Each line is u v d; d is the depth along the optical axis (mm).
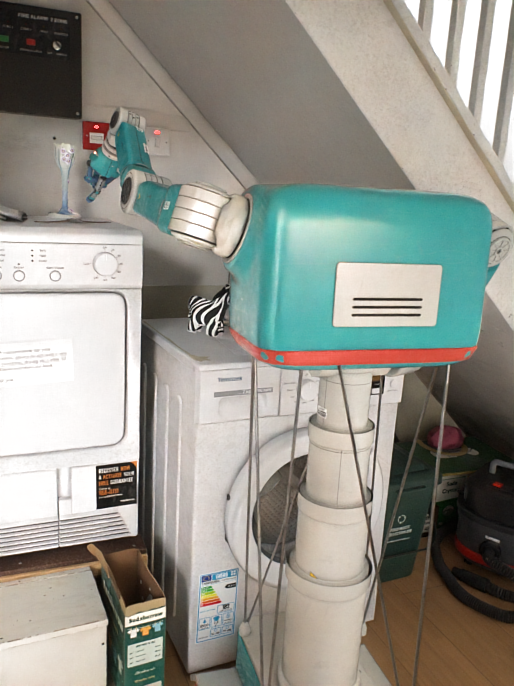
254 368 1159
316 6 1246
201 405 1465
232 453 1540
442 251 1039
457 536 2226
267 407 1545
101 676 1484
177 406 1586
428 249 1031
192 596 1587
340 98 1360
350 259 993
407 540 2089
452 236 1039
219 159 2206
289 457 1560
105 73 2005
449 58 1393
